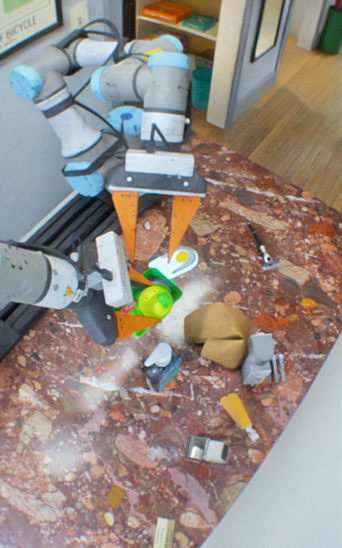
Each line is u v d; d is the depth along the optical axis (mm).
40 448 780
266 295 969
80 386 848
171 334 913
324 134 2584
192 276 983
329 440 465
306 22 2969
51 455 775
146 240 1024
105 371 866
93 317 551
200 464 784
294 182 2339
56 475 757
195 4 2433
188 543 706
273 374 879
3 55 849
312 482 412
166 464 782
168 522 699
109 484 756
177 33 2681
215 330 842
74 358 876
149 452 792
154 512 734
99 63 717
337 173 2408
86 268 556
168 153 568
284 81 2870
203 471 778
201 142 1201
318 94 2825
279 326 933
